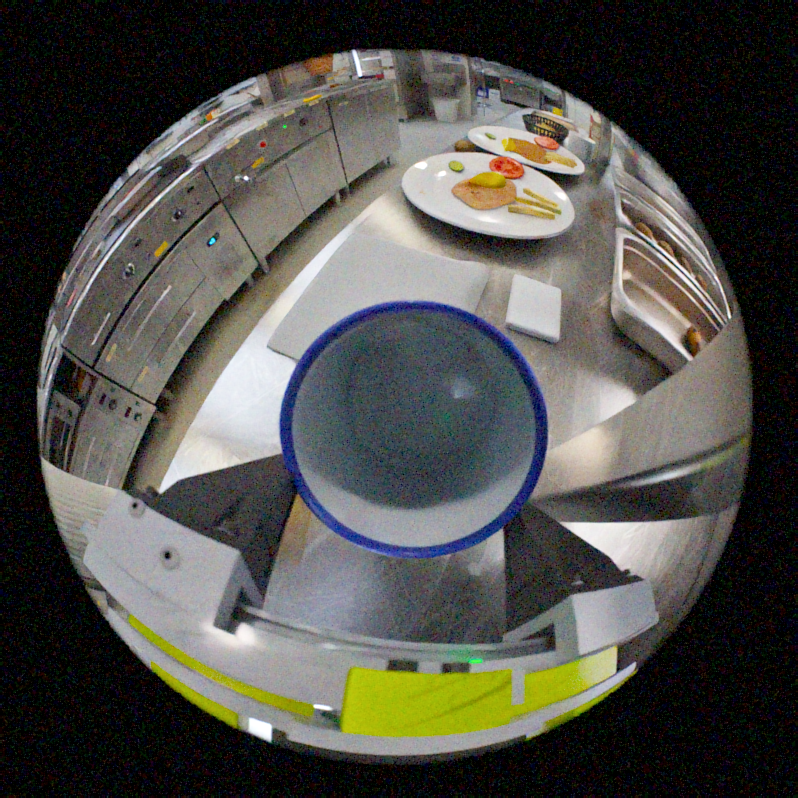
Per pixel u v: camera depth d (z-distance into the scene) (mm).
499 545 237
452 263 325
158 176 714
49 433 513
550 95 1975
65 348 541
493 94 2796
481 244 343
